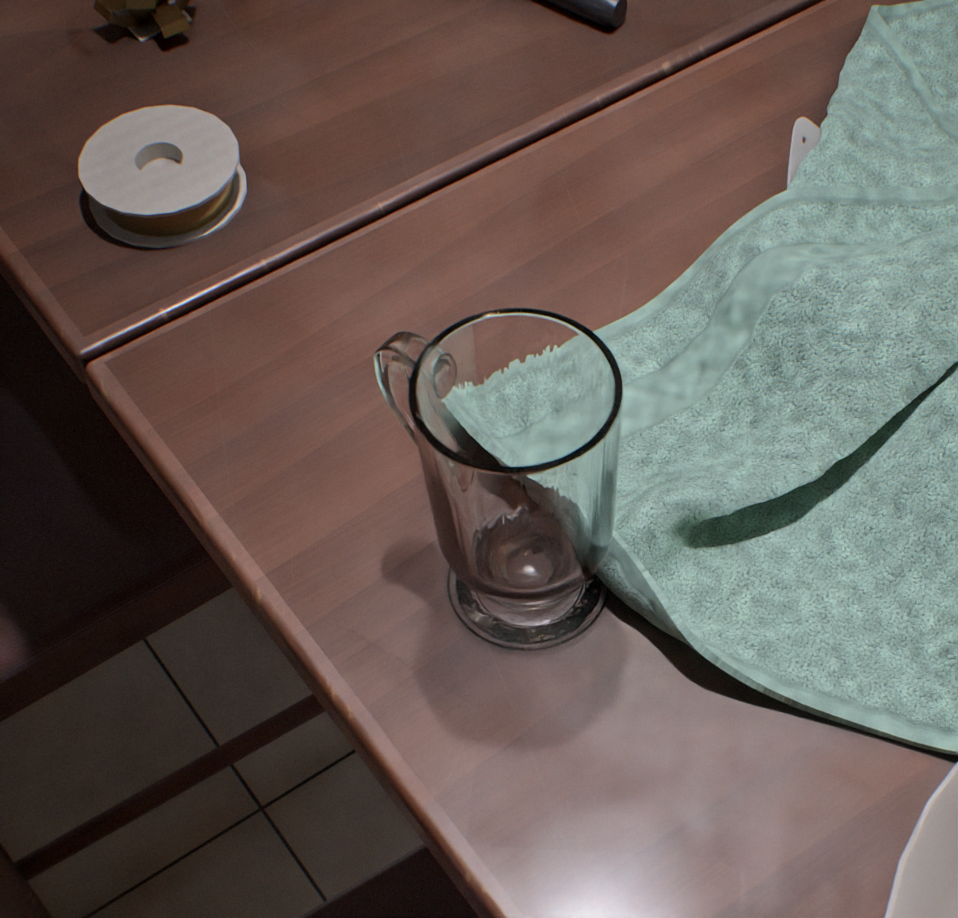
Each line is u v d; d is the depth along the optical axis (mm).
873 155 819
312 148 861
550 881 638
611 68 900
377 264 816
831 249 768
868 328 725
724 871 642
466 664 691
